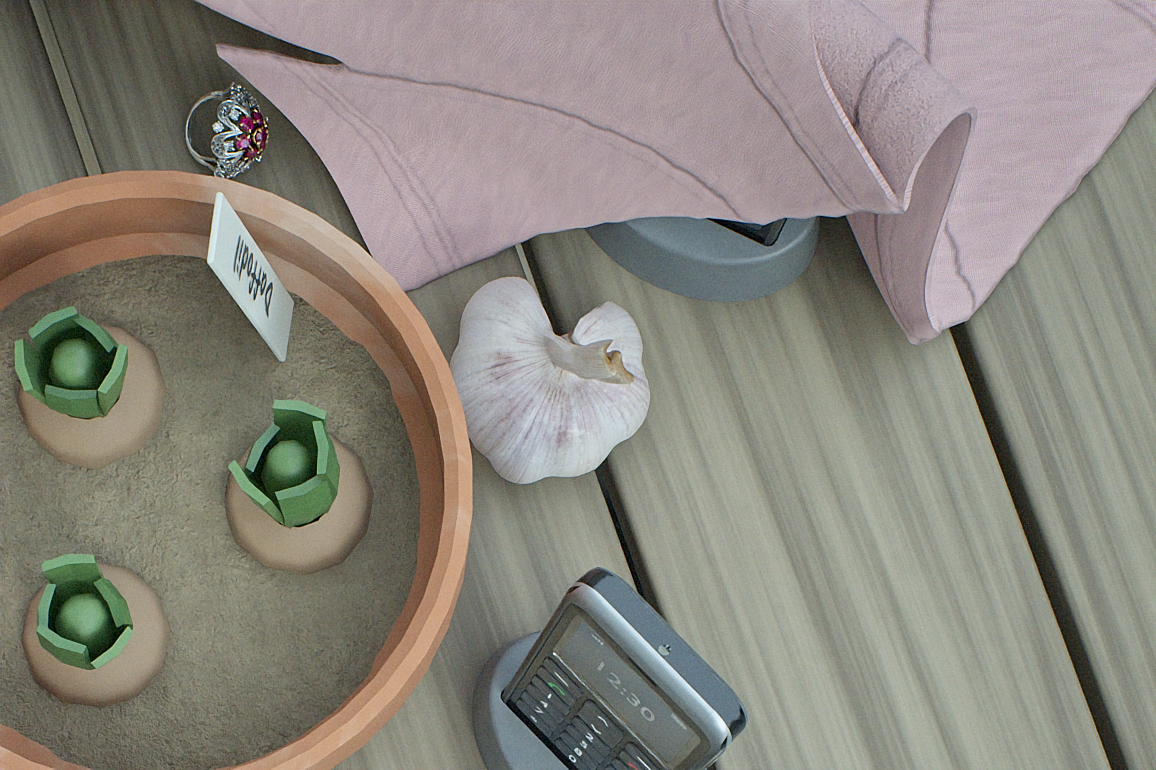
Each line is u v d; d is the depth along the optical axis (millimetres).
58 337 652
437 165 776
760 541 785
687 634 782
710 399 789
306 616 673
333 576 675
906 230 716
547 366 750
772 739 779
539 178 767
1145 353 789
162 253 682
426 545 675
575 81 714
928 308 724
